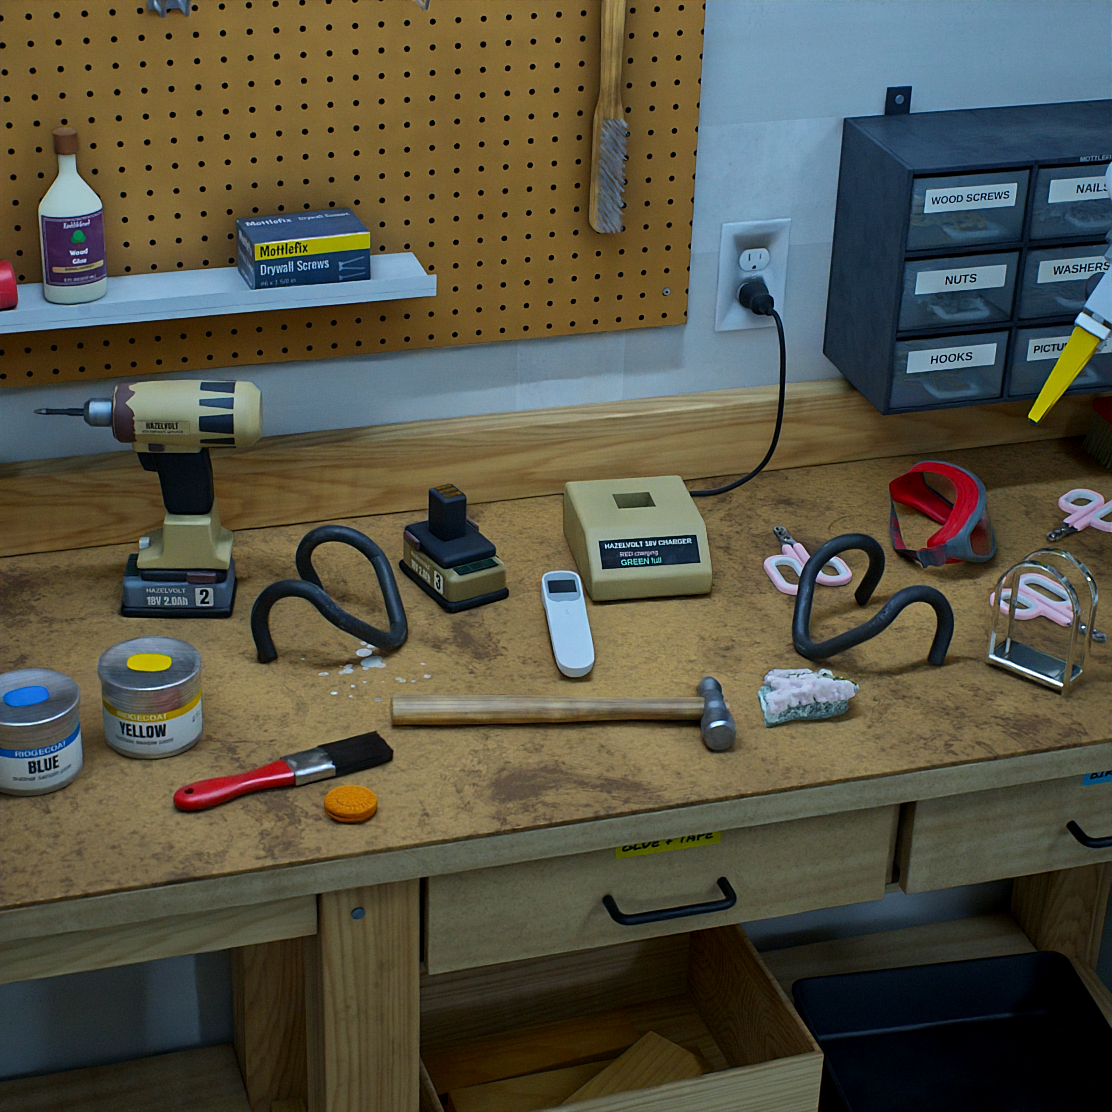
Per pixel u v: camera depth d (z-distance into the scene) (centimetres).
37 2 217.8
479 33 231.6
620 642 230.3
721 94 245.0
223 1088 274.5
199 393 222.4
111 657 210.7
